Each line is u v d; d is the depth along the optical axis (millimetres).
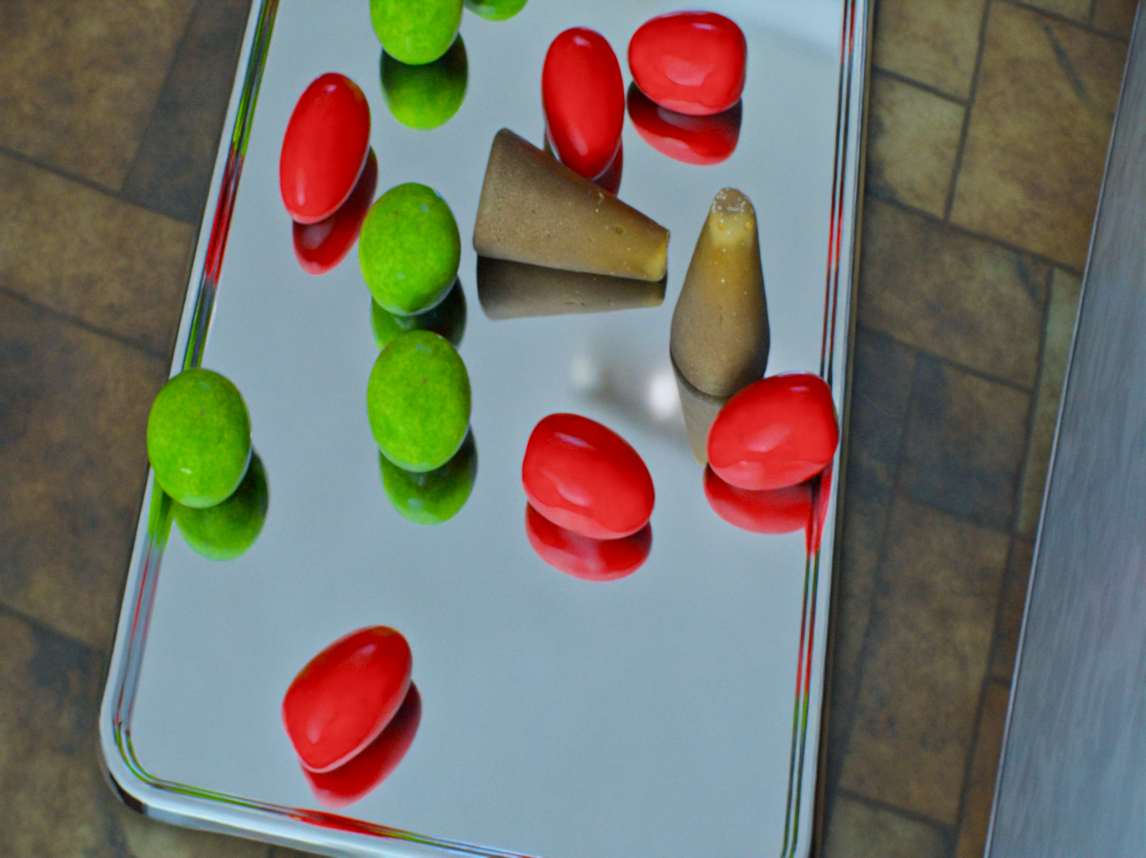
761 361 978
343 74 1018
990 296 1009
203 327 1000
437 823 902
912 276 1014
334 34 1077
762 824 900
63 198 1039
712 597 944
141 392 992
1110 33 1075
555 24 1077
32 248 1027
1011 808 764
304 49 1073
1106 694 600
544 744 916
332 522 962
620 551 954
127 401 990
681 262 1017
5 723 922
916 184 1036
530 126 1051
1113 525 652
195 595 947
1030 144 1045
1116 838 538
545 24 1077
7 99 1066
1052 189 1034
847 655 933
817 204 1030
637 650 934
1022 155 1043
